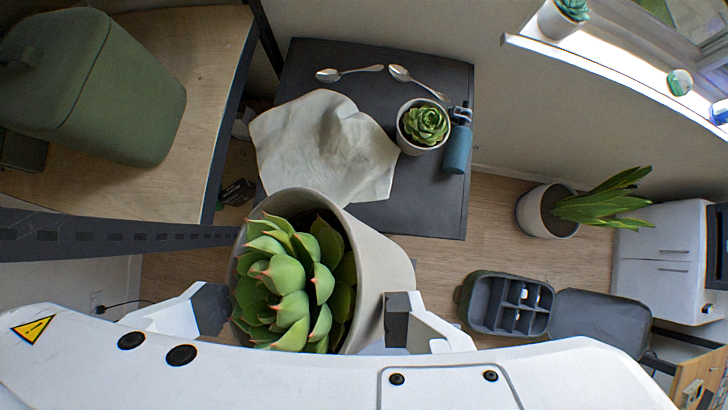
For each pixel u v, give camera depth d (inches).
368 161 19.04
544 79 22.24
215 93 16.03
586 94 22.58
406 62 21.12
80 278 33.24
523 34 17.58
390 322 3.79
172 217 14.90
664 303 36.72
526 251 53.47
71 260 31.47
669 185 40.87
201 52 16.38
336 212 4.29
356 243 3.96
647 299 41.00
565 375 1.97
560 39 17.35
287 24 20.36
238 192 27.32
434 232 19.45
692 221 33.70
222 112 15.90
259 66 27.19
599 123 27.12
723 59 14.19
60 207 14.40
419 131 16.92
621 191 29.69
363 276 3.78
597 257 54.14
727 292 30.60
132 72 10.30
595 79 20.01
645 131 25.52
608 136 29.52
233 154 32.35
